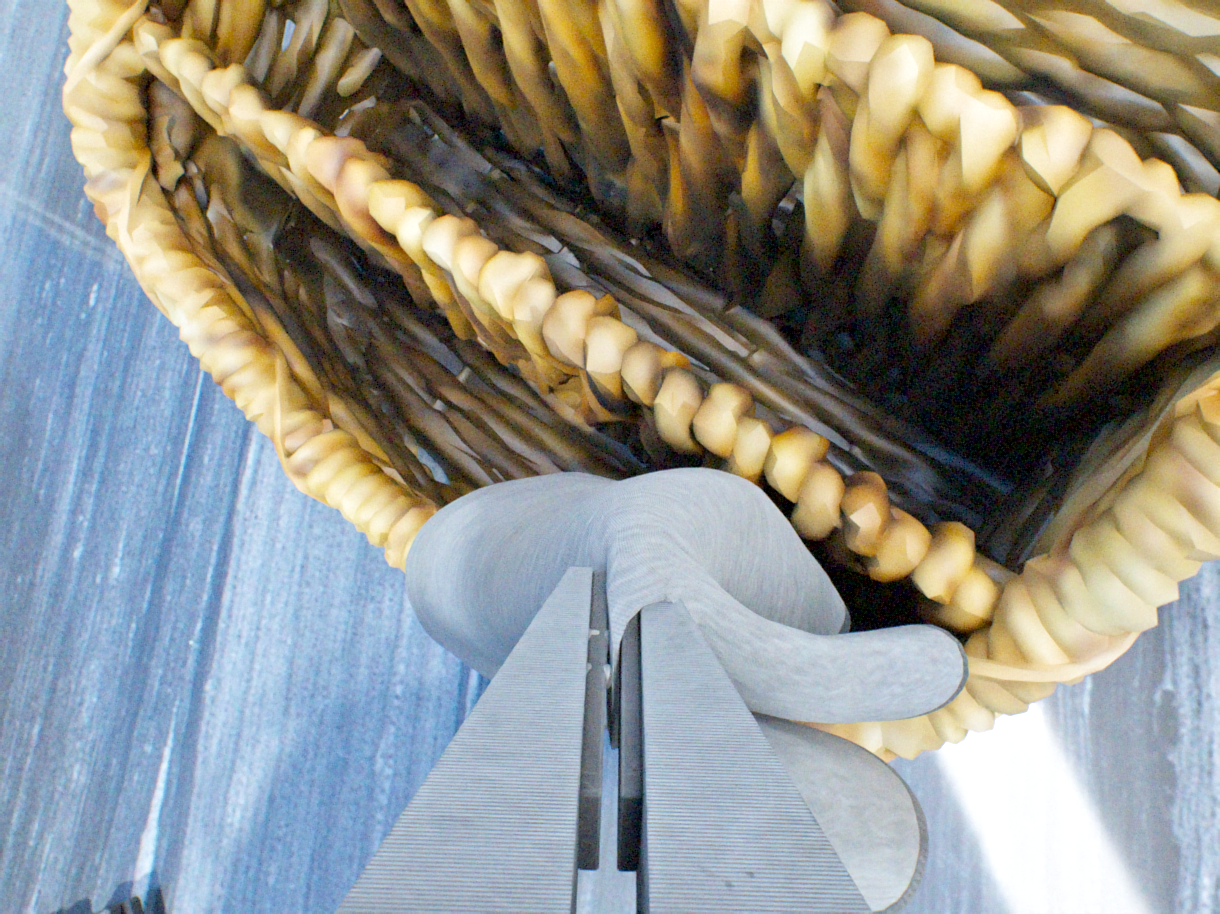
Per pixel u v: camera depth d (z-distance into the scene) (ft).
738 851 0.217
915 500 1.115
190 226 1.064
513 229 1.311
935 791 1.094
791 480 0.699
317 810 1.218
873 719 0.544
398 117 1.350
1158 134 0.828
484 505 0.760
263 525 1.327
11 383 1.462
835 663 0.421
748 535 0.583
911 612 0.900
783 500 0.835
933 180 0.662
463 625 0.696
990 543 0.956
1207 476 0.538
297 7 1.113
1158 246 0.558
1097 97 0.817
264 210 1.179
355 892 0.203
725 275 1.124
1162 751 1.062
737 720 0.262
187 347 1.419
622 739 0.268
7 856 1.280
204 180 1.112
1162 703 1.073
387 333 1.302
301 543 1.311
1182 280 0.583
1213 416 0.534
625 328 0.760
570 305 0.762
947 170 0.626
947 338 0.901
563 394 1.172
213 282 0.973
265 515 1.331
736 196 1.260
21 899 1.262
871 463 1.152
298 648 1.275
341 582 1.286
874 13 0.903
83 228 1.507
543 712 0.262
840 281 0.971
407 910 0.199
